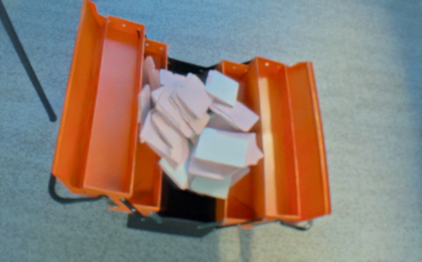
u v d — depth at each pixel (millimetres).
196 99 1002
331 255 915
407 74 1289
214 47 1384
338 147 1129
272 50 1373
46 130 1190
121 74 1050
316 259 913
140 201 906
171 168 902
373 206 992
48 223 1012
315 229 970
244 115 1017
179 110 967
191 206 1024
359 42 1389
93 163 893
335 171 1079
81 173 866
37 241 979
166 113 945
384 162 1080
